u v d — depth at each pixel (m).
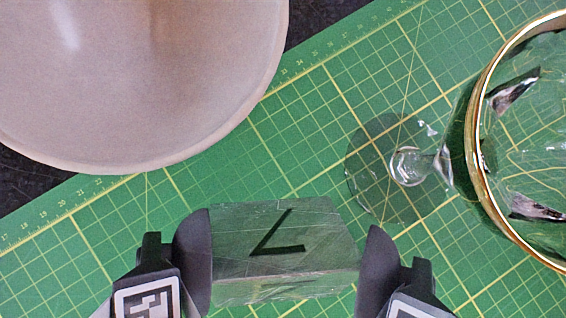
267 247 0.153
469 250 0.203
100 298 0.182
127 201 0.187
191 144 0.142
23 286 0.179
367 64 0.206
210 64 0.184
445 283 0.200
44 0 0.169
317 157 0.198
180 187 0.190
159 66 0.191
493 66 0.087
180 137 0.160
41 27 0.169
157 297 0.109
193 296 0.128
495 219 0.088
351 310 0.194
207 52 0.186
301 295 0.178
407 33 0.209
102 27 0.185
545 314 0.204
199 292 0.127
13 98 0.149
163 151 0.149
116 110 0.177
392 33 0.209
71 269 0.182
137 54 0.191
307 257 0.146
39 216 0.182
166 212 0.188
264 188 0.194
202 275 0.126
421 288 0.114
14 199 0.184
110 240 0.184
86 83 0.178
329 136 0.200
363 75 0.205
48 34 0.171
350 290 0.194
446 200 0.204
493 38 0.215
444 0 0.213
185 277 0.128
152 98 0.184
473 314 0.200
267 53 0.151
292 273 0.137
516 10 0.218
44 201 0.183
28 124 0.145
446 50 0.211
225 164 0.193
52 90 0.166
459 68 0.211
